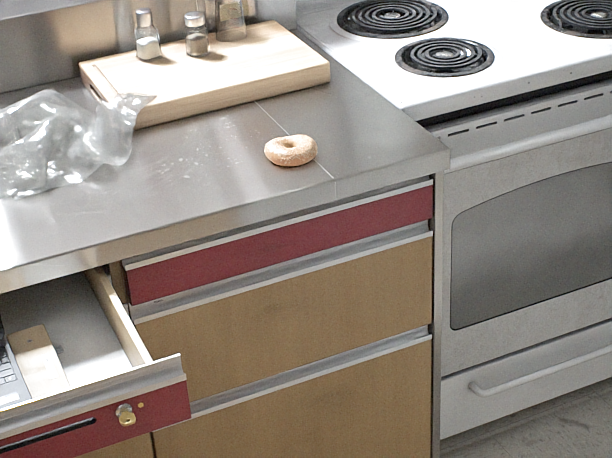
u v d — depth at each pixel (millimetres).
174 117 2014
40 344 1633
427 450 2233
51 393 1439
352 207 1869
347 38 2316
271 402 1995
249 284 1866
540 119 2184
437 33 2309
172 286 1788
